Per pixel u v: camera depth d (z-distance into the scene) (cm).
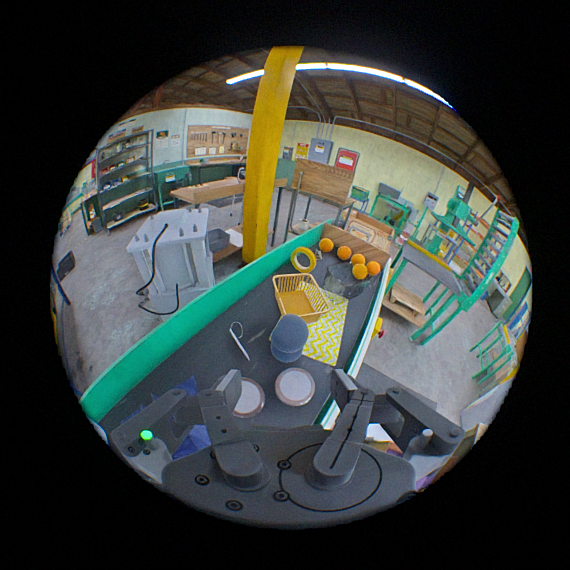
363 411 5.7
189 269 86.4
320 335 52.2
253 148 105.3
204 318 47.3
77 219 249.3
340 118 302.3
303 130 370.8
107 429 13.9
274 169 123.8
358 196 285.3
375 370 126.8
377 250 82.7
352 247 90.3
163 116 161.5
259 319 53.0
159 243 65.8
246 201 138.7
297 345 35.6
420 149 245.4
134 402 25.0
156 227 70.3
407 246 143.2
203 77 145.4
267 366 42.6
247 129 356.5
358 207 427.3
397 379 121.7
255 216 142.4
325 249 86.3
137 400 25.8
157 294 85.8
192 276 91.0
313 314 47.6
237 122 317.7
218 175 393.7
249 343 46.5
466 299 102.3
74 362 54.2
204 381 35.9
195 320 44.0
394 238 368.2
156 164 233.7
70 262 112.4
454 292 105.1
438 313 124.1
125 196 196.2
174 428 5.9
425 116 136.6
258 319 53.0
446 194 265.3
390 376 123.7
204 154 315.7
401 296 157.8
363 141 313.7
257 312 54.8
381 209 393.2
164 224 71.6
